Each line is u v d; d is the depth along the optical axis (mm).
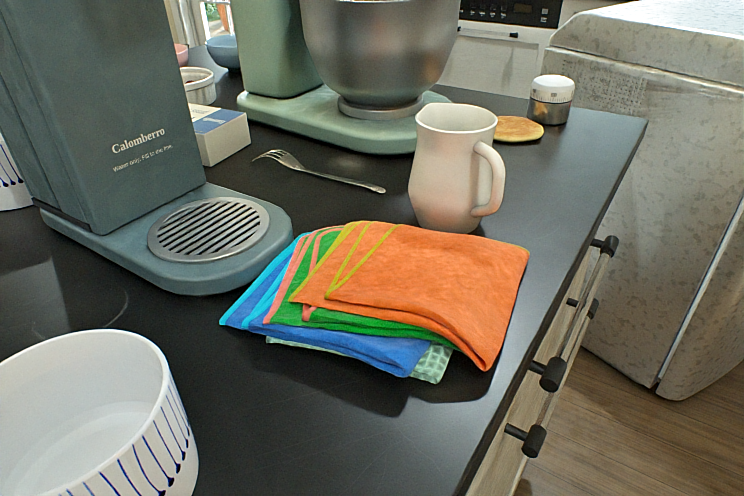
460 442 308
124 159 451
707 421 1377
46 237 507
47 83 379
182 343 381
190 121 499
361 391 341
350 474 292
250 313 395
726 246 1115
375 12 558
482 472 525
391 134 633
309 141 703
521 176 605
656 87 1116
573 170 616
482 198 470
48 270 460
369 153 648
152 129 466
